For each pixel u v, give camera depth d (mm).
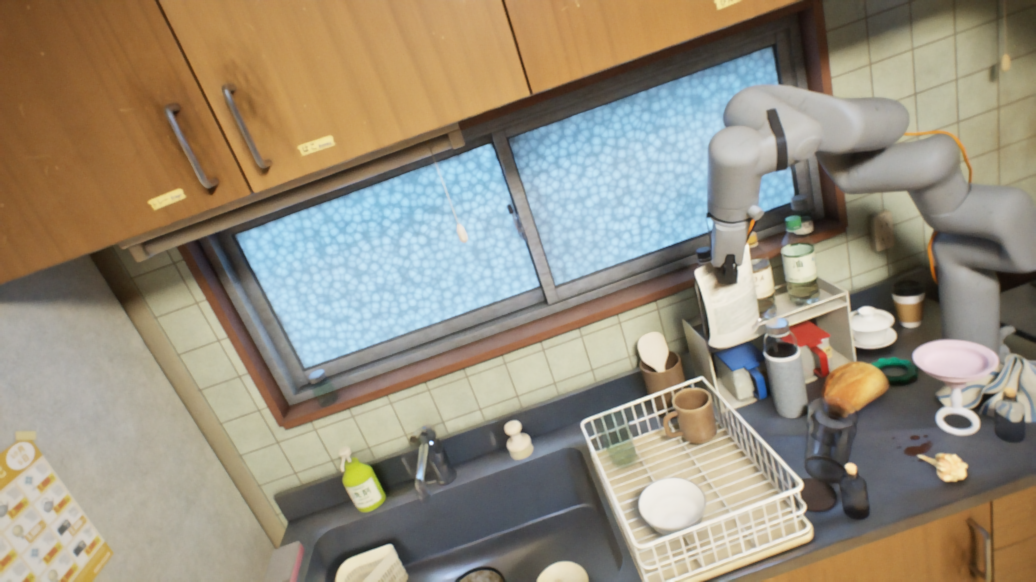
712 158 752
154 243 960
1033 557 969
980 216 952
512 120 1215
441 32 763
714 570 899
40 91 735
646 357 1306
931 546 933
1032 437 948
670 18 789
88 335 1049
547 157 1273
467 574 1312
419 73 777
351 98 778
